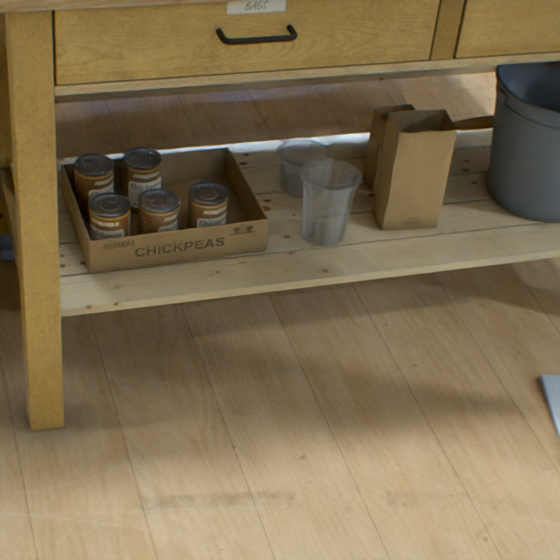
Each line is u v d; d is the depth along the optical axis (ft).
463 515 7.006
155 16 5.749
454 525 6.941
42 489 6.873
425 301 8.536
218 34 5.860
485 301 8.598
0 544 6.544
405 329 8.275
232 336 8.056
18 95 5.790
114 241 7.148
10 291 8.214
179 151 8.397
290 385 7.734
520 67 8.185
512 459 7.396
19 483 6.892
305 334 8.139
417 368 7.972
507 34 6.418
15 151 6.017
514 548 6.848
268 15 5.925
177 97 10.450
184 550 6.625
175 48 5.888
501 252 7.800
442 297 8.590
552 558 6.816
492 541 6.873
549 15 6.420
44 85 5.798
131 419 7.370
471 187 8.371
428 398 7.755
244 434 7.357
